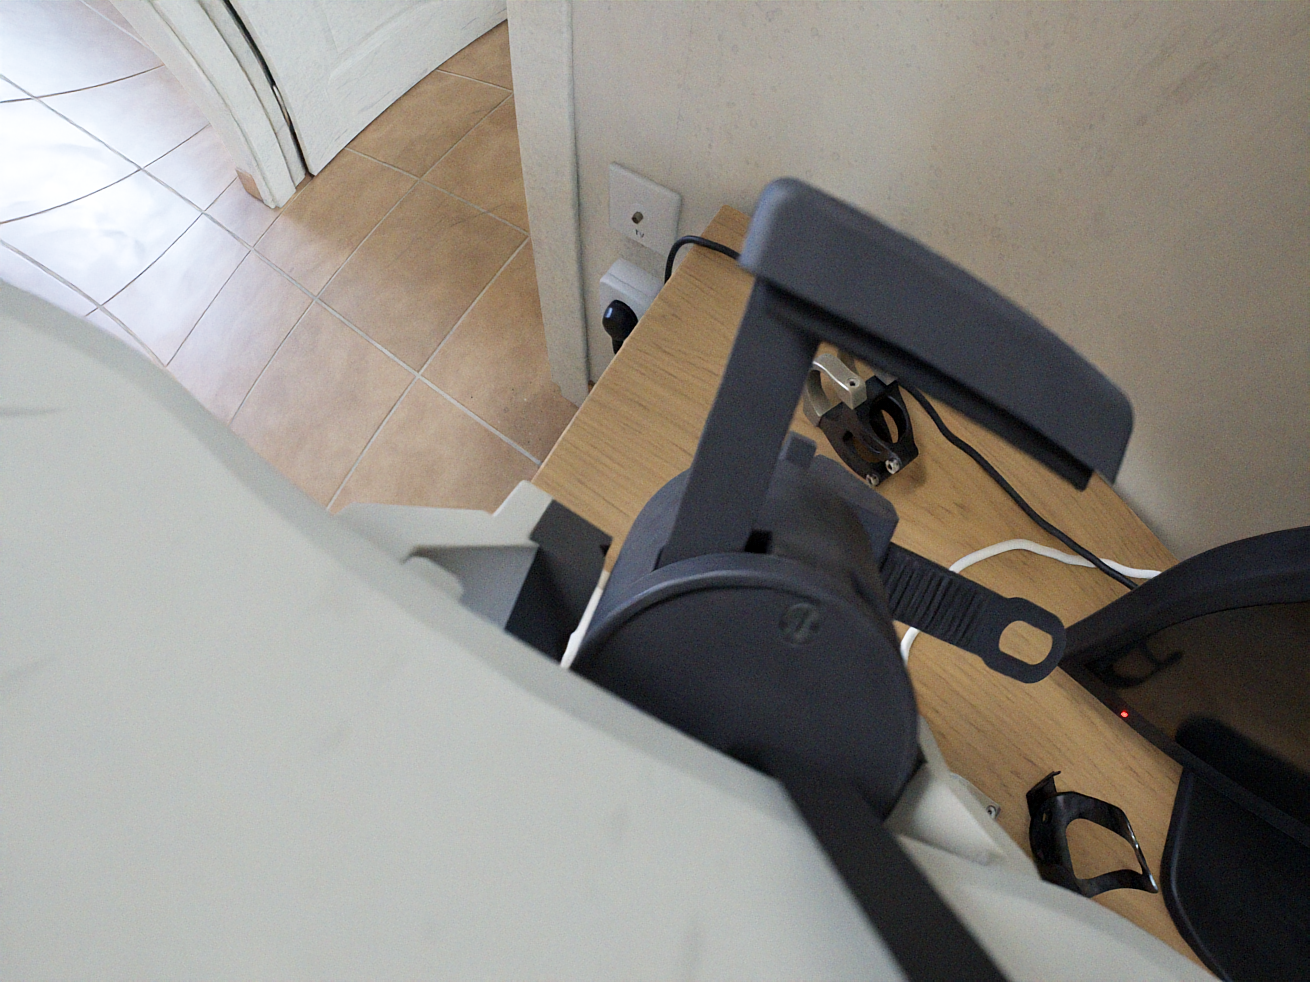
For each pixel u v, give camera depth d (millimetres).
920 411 460
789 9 345
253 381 1007
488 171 1209
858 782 63
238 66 868
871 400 397
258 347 1033
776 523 66
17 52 1321
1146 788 361
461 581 63
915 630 394
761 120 443
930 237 433
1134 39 233
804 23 348
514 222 1158
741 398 56
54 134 1235
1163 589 229
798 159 454
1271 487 348
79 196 1169
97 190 1183
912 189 410
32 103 1263
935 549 422
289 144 1092
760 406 56
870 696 60
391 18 1093
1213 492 378
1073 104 266
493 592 69
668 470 427
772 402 56
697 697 62
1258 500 360
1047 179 319
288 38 896
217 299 1074
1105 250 321
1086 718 382
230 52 848
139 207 1173
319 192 1186
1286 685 209
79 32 1385
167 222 1160
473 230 1147
